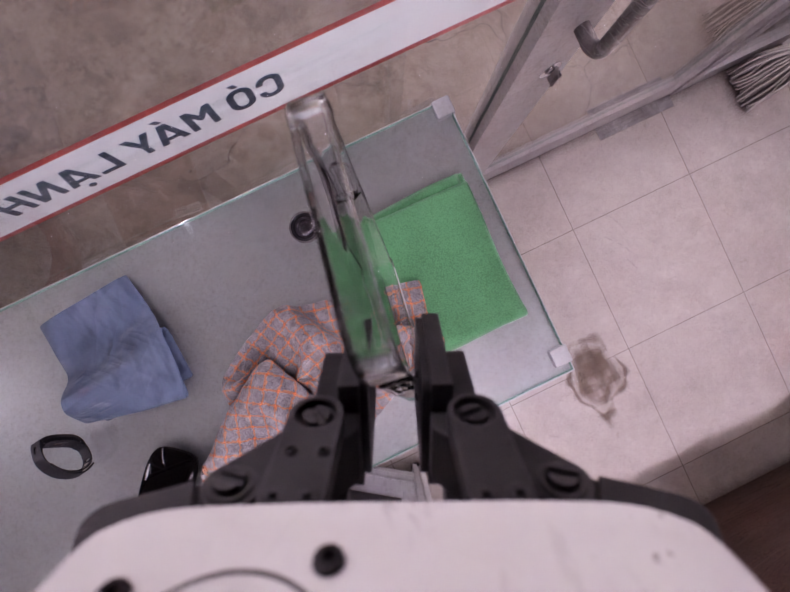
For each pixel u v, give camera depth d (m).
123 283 0.539
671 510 0.080
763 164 1.638
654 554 0.057
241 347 0.545
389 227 0.542
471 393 0.109
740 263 1.640
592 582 0.053
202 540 0.060
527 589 0.052
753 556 1.353
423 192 0.546
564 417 1.628
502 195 1.613
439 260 0.546
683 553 0.057
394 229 0.543
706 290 1.637
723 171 1.634
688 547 0.058
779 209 1.642
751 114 1.635
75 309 0.527
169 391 0.531
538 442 1.626
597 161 1.621
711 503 1.634
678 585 0.053
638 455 1.637
